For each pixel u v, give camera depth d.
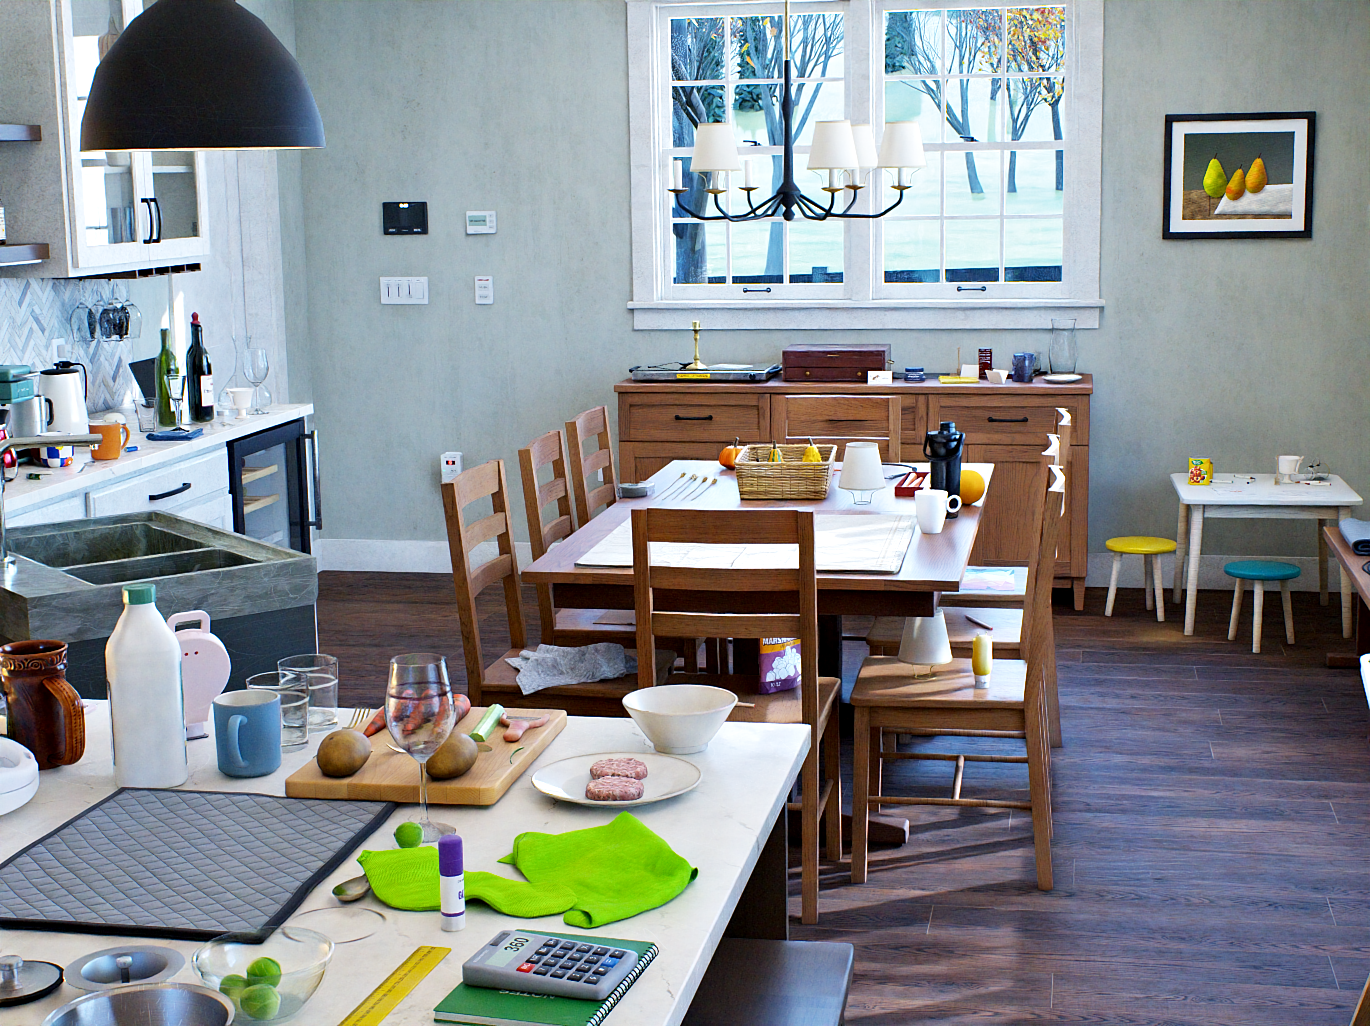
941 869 4.930
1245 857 4.978
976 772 5.710
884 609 4.682
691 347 8.337
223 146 2.168
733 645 5.088
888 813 5.362
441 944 2.058
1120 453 8.082
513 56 8.275
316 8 8.397
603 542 5.051
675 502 5.716
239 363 8.187
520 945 1.968
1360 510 7.944
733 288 8.323
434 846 2.358
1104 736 6.045
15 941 2.086
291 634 4.147
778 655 4.809
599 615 5.696
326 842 2.351
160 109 2.160
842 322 8.186
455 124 8.368
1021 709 4.721
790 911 4.669
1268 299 7.877
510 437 8.548
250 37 2.217
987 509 7.739
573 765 2.616
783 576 4.473
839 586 4.631
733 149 5.143
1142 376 8.016
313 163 8.510
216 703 2.629
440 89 8.355
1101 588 8.141
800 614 4.483
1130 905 4.670
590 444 8.487
